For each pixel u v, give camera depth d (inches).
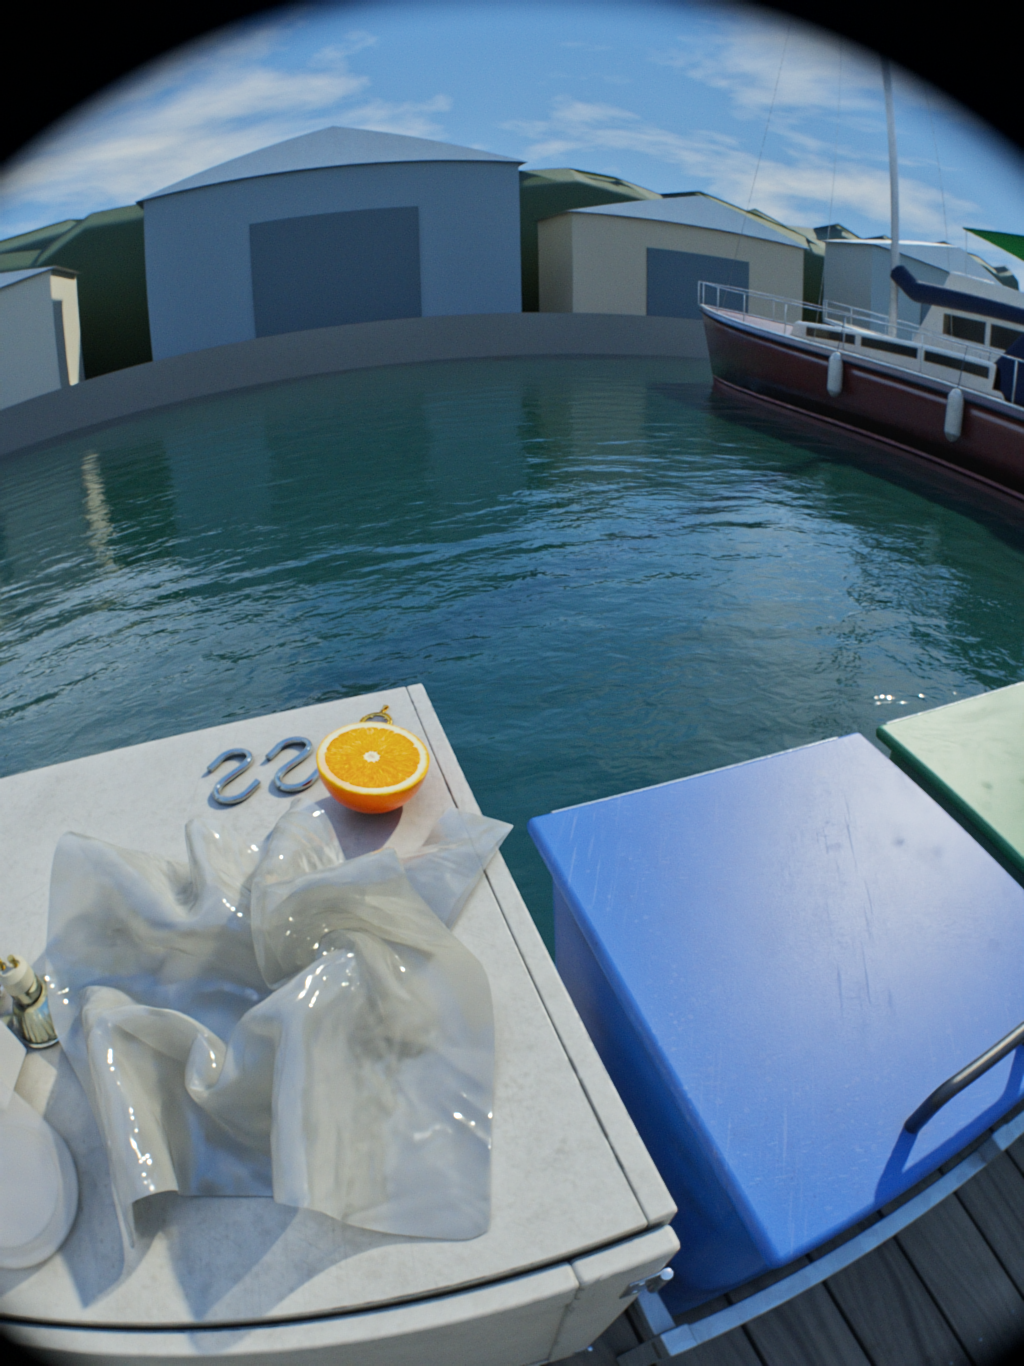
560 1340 16.47
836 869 23.18
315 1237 9.67
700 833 25.04
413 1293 8.92
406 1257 9.49
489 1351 15.14
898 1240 31.20
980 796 26.00
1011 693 33.11
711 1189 16.44
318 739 22.06
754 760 29.06
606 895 22.75
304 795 19.77
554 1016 13.81
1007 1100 14.73
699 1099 16.51
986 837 24.64
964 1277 27.38
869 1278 29.36
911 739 29.57
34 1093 11.18
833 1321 27.44
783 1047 17.59
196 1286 8.46
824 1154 14.66
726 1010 18.82
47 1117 10.77
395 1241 9.74
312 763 21.02
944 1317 25.61
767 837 24.72
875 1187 13.57
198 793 19.86
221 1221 9.68
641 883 23.14
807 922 21.31
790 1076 16.79
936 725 30.50
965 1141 14.09
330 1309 8.53
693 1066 17.38
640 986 19.72
